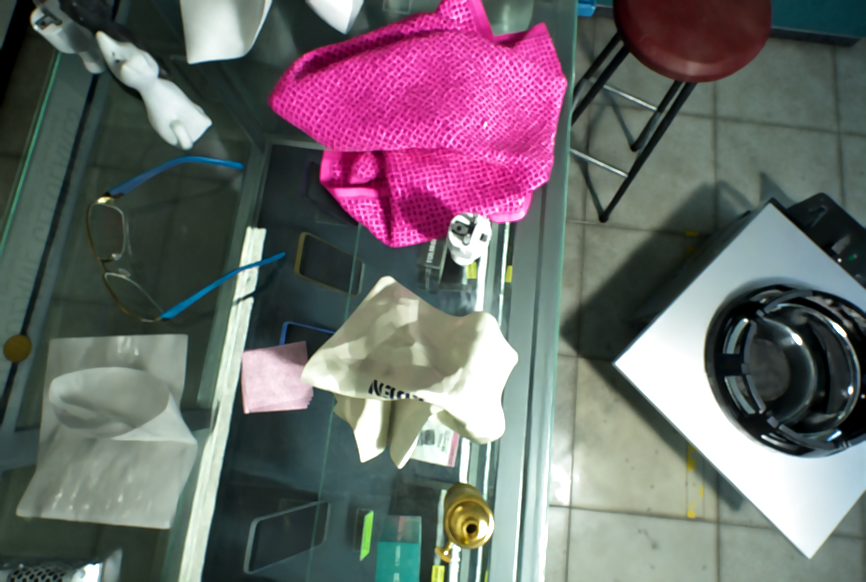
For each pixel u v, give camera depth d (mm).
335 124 409
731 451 1090
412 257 892
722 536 1292
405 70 411
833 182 1510
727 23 829
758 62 1584
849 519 1313
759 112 1548
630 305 1406
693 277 1210
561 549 1270
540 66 437
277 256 411
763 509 1068
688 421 1099
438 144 399
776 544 1293
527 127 431
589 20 1591
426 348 374
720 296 1160
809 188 1503
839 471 1090
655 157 1503
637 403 1352
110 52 338
